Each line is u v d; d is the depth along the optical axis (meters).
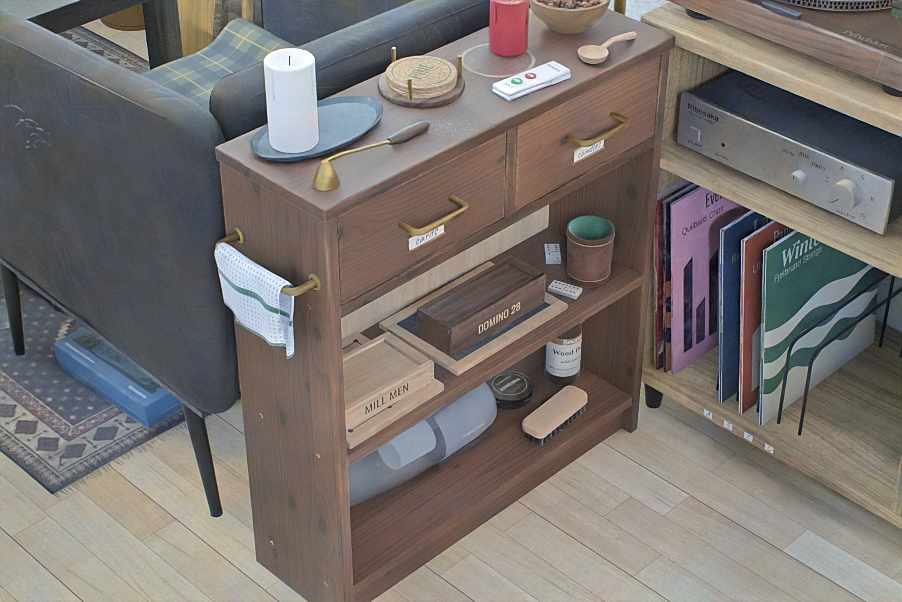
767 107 2.403
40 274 2.591
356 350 2.299
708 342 2.737
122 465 2.651
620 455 2.672
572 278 2.510
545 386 2.695
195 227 2.169
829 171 2.291
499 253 2.584
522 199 2.221
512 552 2.487
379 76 2.211
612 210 2.524
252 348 2.208
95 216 2.358
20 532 2.523
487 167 2.136
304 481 2.256
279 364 2.172
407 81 2.148
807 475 2.632
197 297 2.242
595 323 2.665
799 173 2.321
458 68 2.181
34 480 2.621
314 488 2.244
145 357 2.430
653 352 2.748
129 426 2.725
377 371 2.271
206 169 2.108
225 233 2.178
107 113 2.208
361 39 2.223
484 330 2.381
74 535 2.518
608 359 2.678
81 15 3.046
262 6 2.953
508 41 2.243
